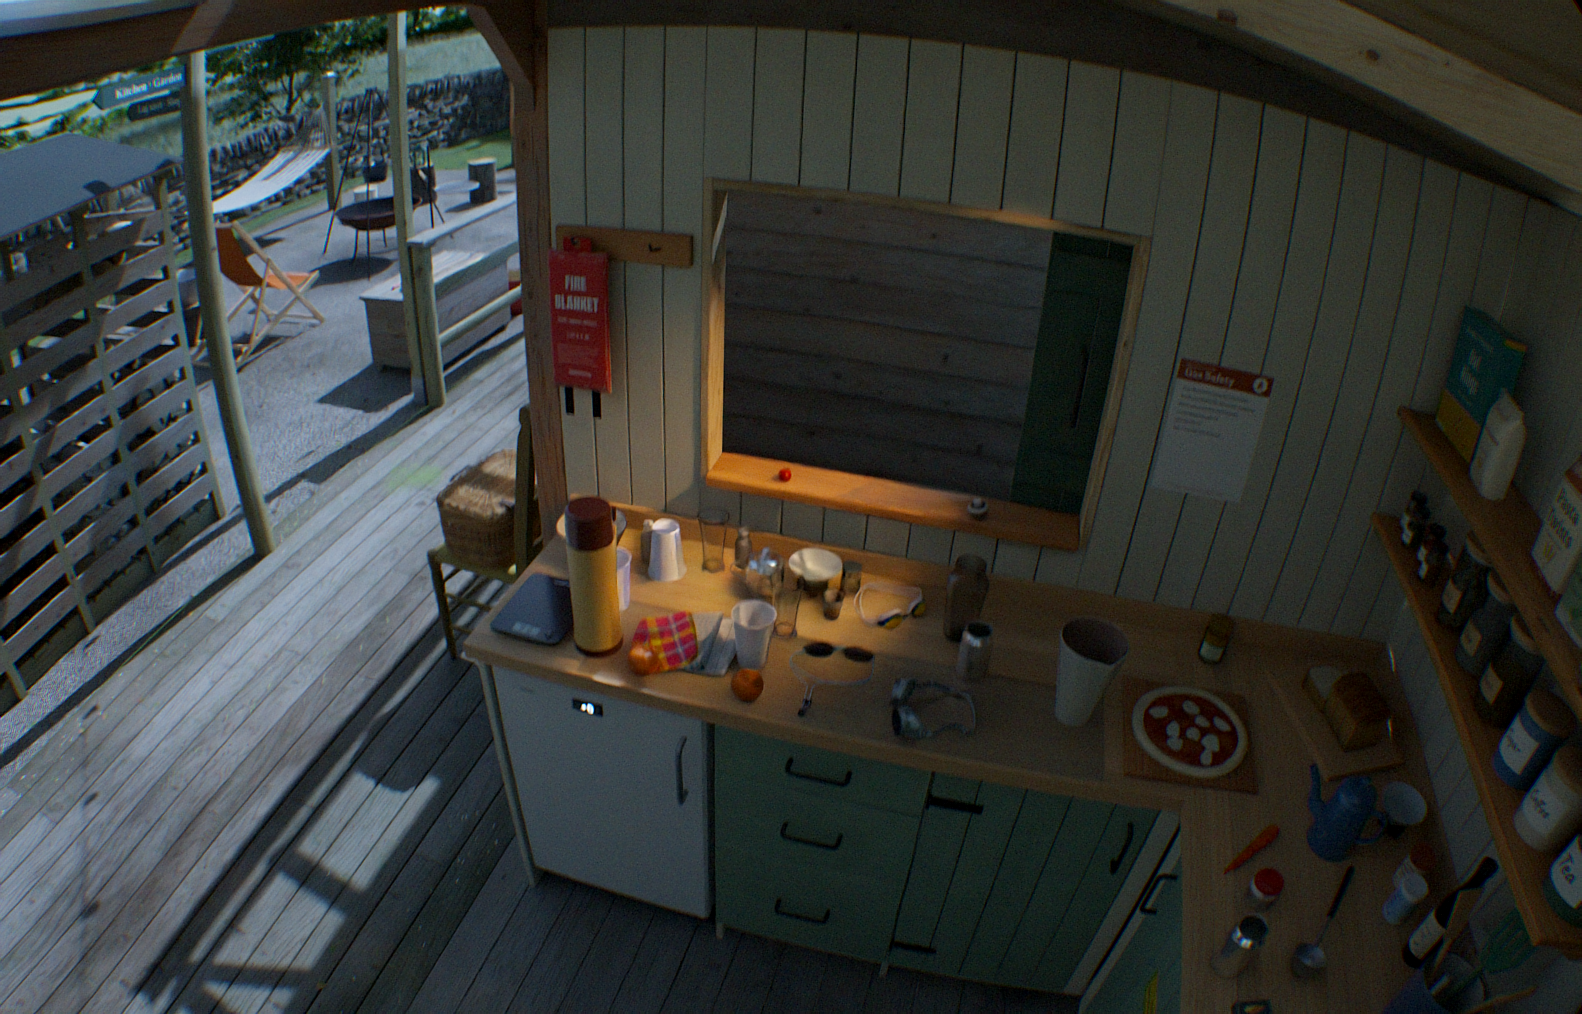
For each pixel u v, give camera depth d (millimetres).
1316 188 1452
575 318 1982
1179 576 1944
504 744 2068
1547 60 299
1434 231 1391
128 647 2995
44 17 632
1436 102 806
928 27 1538
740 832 1960
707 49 1671
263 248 8015
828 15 1576
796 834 1912
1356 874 1345
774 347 2814
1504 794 989
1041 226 1666
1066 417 1958
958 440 2797
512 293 5467
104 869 2088
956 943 1975
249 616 3251
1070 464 1995
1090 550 1978
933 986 2124
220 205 7641
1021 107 1567
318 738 2747
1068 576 2026
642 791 1982
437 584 2969
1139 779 1605
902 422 2823
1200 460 1799
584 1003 2041
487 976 2077
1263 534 1833
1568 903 780
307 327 6003
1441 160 1314
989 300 2552
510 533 2845
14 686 2578
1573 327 1129
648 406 2115
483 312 5187
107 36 738
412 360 4792
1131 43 1439
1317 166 1430
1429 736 1520
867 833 1850
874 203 1738
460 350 5423
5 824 2119
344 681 2998
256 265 7491
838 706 1773
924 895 1909
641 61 1715
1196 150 1502
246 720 2769
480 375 5274
